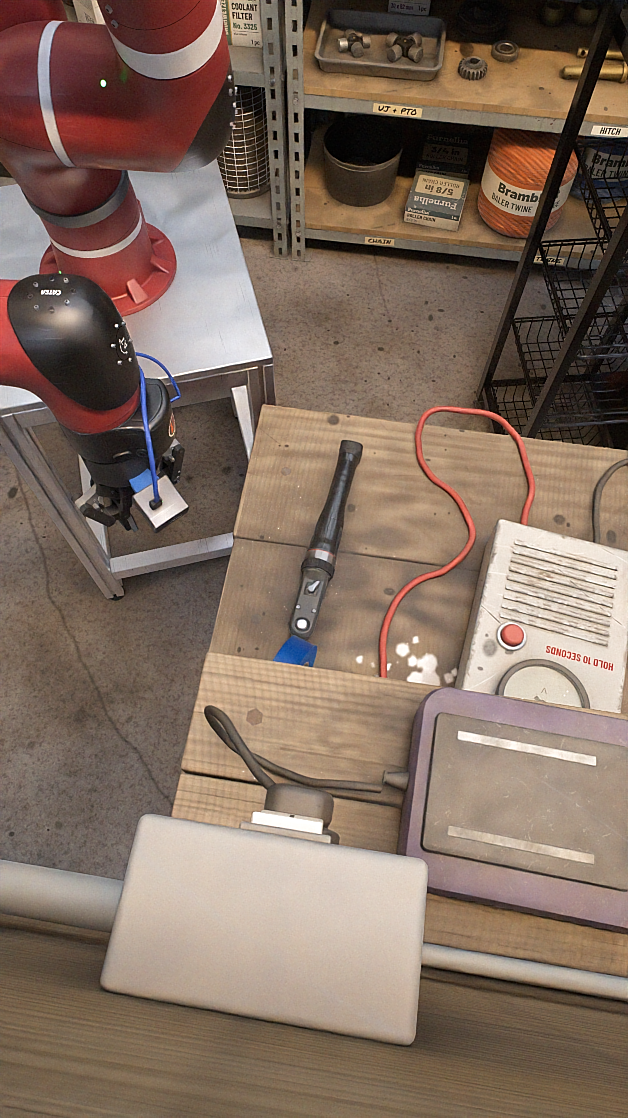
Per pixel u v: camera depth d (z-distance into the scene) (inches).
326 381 75.18
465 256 83.02
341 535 33.08
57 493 47.61
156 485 26.46
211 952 7.45
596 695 27.66
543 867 17.15
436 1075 6.12
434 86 64.95
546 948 18.45
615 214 78.71
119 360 23.38
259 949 7.47
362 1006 7.25
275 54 62.75
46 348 21.82
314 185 80.69
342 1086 5.22
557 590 29.50
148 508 28.30
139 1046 5.37
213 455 71.20
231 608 32.18
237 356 40.85
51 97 28.88
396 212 78.81
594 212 78.84
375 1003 7.26
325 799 11.60
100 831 56.12
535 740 18.44
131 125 29.21
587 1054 8.72
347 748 20.61
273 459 35.58
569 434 72.32
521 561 30.07
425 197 76.97
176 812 19.87
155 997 7.31
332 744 20.66
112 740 59.15
